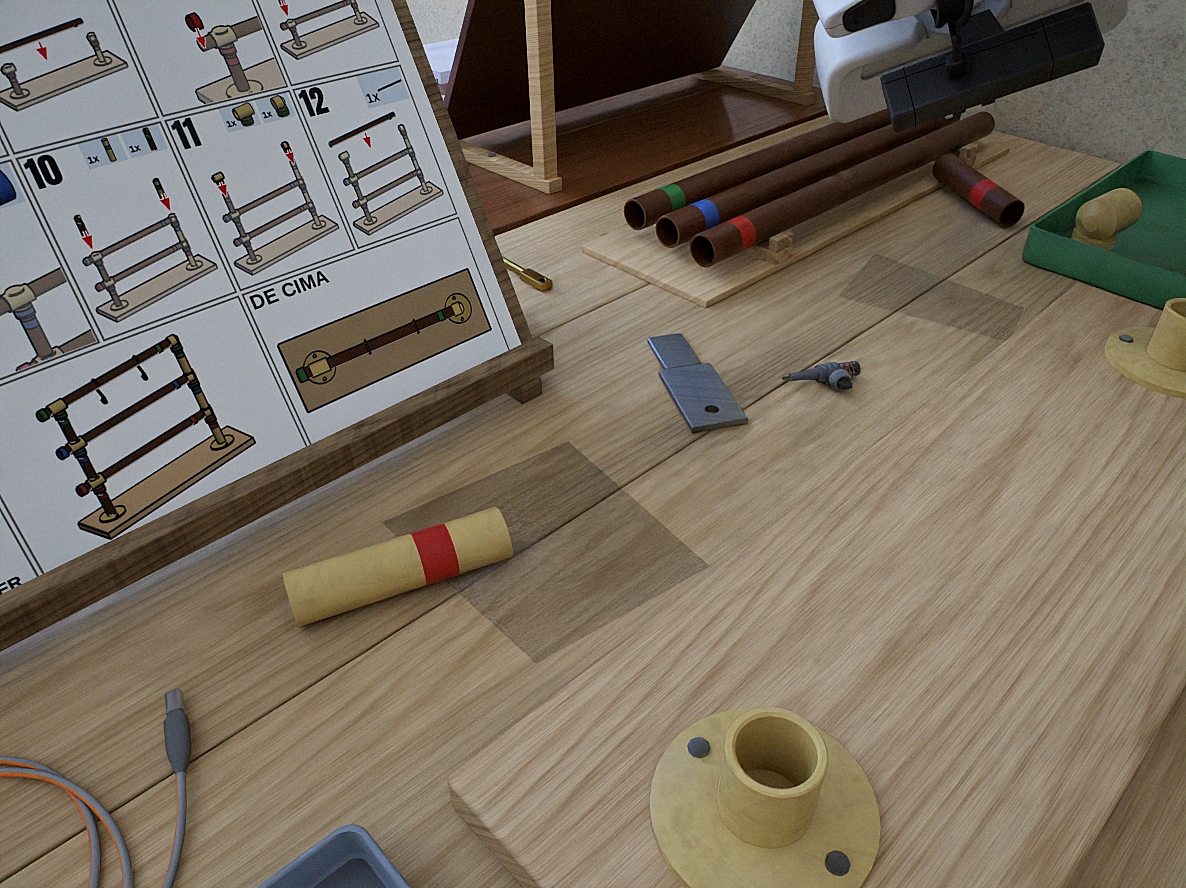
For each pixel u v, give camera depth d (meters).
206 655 0.362
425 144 0.473
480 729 0.332
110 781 0.314
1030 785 0.285
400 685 0.349
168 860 0.290
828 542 0.381
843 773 0.285
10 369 0.357
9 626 0.346
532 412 0.501
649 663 0.330
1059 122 0.868
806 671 0.325
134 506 0.388
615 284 0.629
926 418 0.454
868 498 0.404
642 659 0.331
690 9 0.929
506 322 0.507
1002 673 0.322
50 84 0.363
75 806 0.306
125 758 0.322
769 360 0.543
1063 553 0.372
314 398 0.438
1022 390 0.474
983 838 0.270
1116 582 0.358
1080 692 0.314
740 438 0.478
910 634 0.338
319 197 0.437
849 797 0.278
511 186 0.789
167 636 0.370
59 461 0.369
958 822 0.275
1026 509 0.396
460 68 0.771
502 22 0.755
